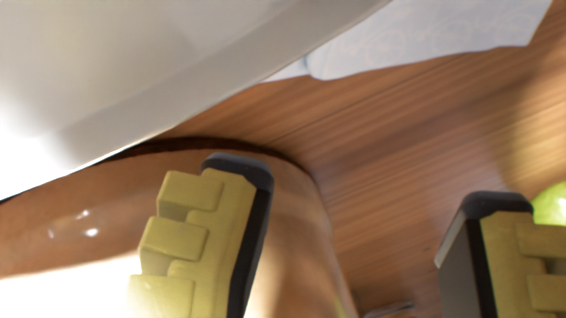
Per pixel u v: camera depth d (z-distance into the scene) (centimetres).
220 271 11.9
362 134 36.7
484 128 38.9
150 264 12.4
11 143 12.8
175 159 32.5
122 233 31.2
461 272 12.3
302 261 32.9
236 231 12.3
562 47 32.9
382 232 49.4
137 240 31.0
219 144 33.7
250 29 11.3
